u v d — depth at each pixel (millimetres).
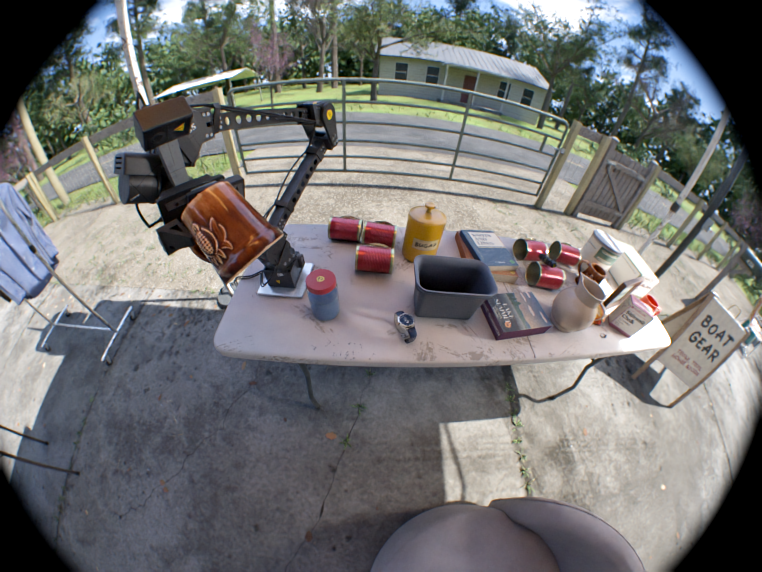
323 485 897
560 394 1103
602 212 2787
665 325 1108
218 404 1090
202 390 1127
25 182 1714
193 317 1439
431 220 658
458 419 1118
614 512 683
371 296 677
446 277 628
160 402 1040
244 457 938
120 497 654
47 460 577
